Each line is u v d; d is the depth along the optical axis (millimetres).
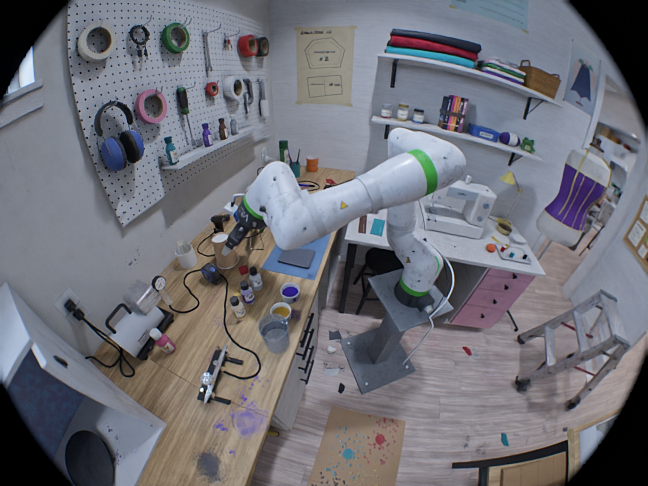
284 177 517
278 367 511
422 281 775
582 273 1406
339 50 1068
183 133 713
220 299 669
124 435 301
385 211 1394
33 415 154
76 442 218
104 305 516
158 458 292
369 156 1450
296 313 642
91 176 428
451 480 703
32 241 280
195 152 757
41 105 216
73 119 324
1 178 169
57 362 174
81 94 309
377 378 1244
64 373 164
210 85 733
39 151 258
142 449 290
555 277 1854
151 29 409
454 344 1404
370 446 930
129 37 358
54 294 347
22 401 139
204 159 867
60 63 216
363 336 1486
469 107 1062
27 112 185
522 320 1489
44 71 184
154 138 595
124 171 518
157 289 512
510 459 445
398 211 801
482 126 1101
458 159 473
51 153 293
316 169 1492
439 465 791
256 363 516
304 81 1235
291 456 892
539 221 1074
